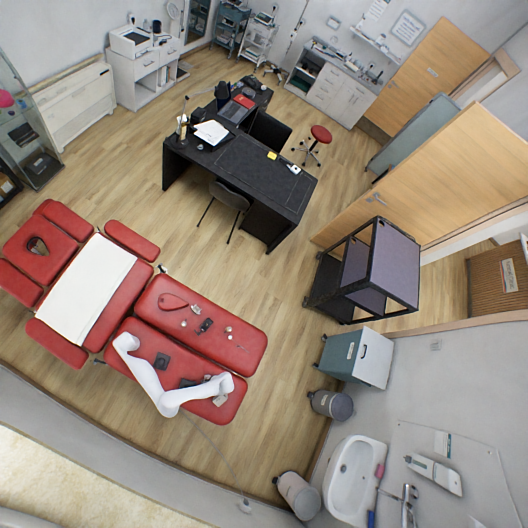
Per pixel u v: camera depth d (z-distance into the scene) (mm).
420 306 3232
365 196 2095
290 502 1604
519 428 976
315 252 2958
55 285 1375
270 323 2454
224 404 1478
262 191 2101
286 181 2236
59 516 956
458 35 2667
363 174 3894
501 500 932
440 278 3627
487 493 963
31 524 912
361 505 1276
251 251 2688
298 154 3536
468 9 2584
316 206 3248
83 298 1420
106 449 1383
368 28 3131
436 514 1055
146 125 2884
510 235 4536
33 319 1285
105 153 2562
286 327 2490
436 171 1609
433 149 1480
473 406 1161
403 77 3354
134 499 1056
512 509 908
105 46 2225
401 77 3370
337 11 3124
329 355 2253
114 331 1565
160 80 3006
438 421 1287
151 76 2822
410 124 2954
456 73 2951
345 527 1373
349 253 2241
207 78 3616
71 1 1720
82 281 1454
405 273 1861
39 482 972
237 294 2459
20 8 1518
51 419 1317
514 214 1585
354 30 3146
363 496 1305
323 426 2210
